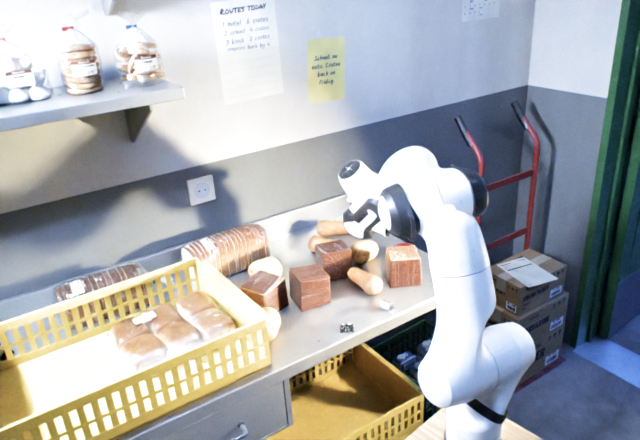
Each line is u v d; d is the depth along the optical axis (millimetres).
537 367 2604
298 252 1929
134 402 1204
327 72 1960
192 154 1780
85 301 1482
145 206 1749
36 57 1458
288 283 1750
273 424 1454
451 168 1171
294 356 1431
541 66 2496
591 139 2398
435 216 1083
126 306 1636
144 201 1742
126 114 1616
